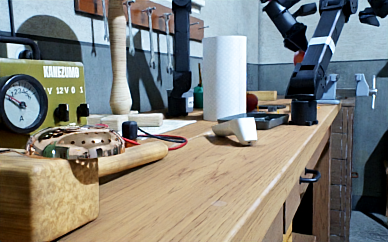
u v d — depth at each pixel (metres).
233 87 1.012
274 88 2.937
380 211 2.731
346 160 2.001
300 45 1.129
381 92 2.644
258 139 0.707
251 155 0.560
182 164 0.508
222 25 2.162
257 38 2.911
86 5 1.063
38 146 0.280
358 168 2.761
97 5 1.107
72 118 0.652
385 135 2.665
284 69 2.890
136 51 1.335
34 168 0.247
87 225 0.302
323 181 1.882
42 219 0.252
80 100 0.670
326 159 1.864
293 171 0.540
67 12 1.020
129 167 0.448
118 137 0.307
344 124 1.957
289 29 1.150
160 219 0.310
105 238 0.276
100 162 0.393
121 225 0.300
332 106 1.469
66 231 0.276
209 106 1.035
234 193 0.376
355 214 2.731
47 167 0.256
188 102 1.297
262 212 0.365
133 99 1.325
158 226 0.296
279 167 0.483
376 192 2.732
